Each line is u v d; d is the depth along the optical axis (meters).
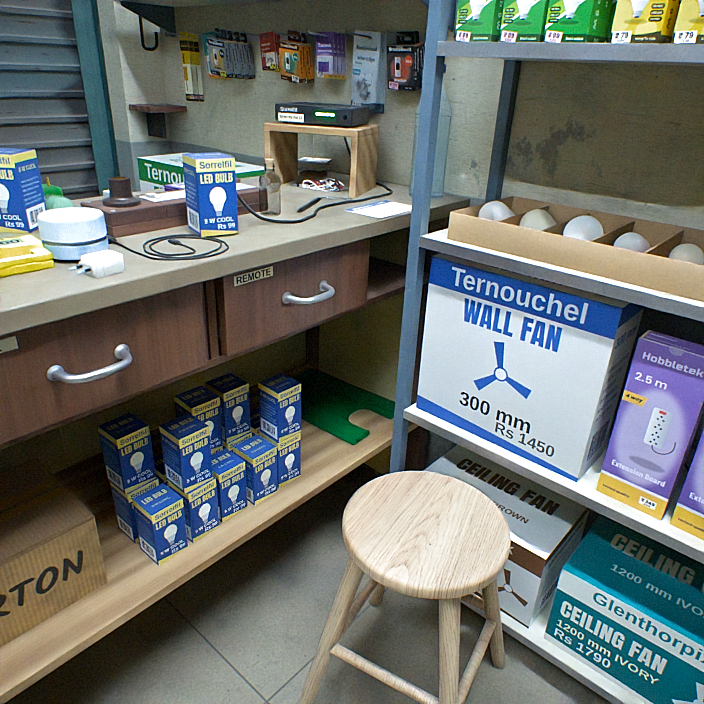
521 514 1.261
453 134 1.303
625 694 1.112
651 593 1.081
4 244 0.763
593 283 0.891
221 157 0.903
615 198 1.116
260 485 1.214
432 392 1.213
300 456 1.292
